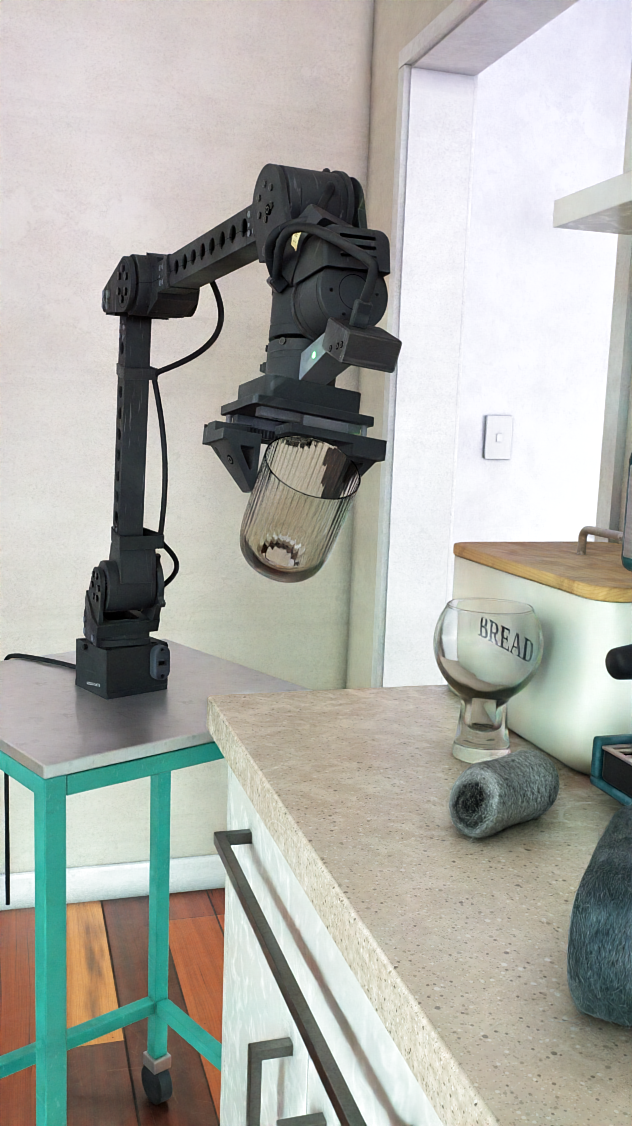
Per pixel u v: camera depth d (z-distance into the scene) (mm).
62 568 2366
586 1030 539
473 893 693
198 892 2563
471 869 731
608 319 2675
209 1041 1630
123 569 1274
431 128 2183
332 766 939
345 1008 755
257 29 2306
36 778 1069
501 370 2609
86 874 2484
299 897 878
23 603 2352
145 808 2514
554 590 976
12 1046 1916
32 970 2179
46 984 1090
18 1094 1782
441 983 580
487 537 2671
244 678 1434
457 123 2197
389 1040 665
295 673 2573
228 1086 1190
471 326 2567
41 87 2196
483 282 2558
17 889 2440
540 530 2713
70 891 2479
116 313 1191
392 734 1043
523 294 2594
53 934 1087
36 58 2184
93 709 1259
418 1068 552
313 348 736
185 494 2422
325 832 788
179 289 1066
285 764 940
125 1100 1776
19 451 2298
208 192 2330
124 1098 1781
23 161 2208
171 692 1348
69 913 2432
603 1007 523
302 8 2328
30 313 2260
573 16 2518
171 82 2271
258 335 2414
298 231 694
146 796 2510
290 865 811
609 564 1060
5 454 2290
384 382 2326
